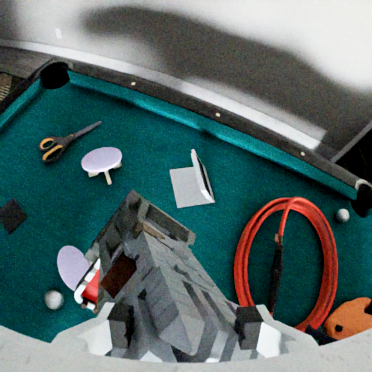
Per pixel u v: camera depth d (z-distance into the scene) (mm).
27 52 1943
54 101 638
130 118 641
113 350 100
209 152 621
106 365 51
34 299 376
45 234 447
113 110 648
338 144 1606
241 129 629
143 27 1449
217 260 481
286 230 540
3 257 400
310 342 66
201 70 1611
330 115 1442
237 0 1071
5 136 550
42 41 1833
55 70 701
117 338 88
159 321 90
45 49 1906
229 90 1668
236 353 93
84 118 619
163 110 621
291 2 947
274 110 1644
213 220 526
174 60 1619
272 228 537
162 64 1690
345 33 932
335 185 589
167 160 588
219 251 492
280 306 445
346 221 552
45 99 638
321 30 1000
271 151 607
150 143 607
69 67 667
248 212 549
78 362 50
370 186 614
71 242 450
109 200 511
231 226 525
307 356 52
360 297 468
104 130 607
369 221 596
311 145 1736
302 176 632
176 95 660
